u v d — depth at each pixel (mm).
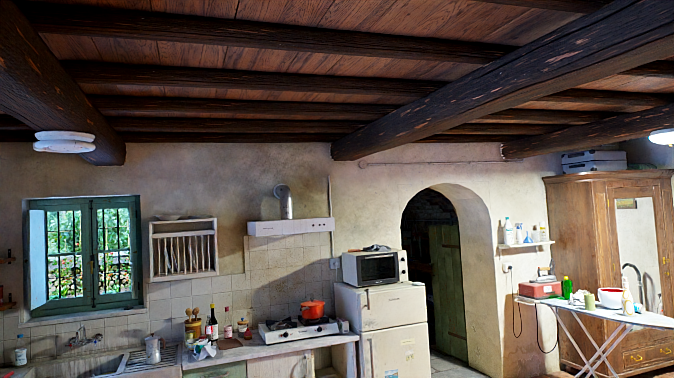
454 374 4515
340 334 3171
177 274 3163
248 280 3455
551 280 4107
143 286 3204
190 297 3299
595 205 4034
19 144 3002
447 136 4054
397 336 3205
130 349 3097
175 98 2302
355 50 1580
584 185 4114
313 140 3607
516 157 4296
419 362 3252
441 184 4327
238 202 3482
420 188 4063
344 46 1559
